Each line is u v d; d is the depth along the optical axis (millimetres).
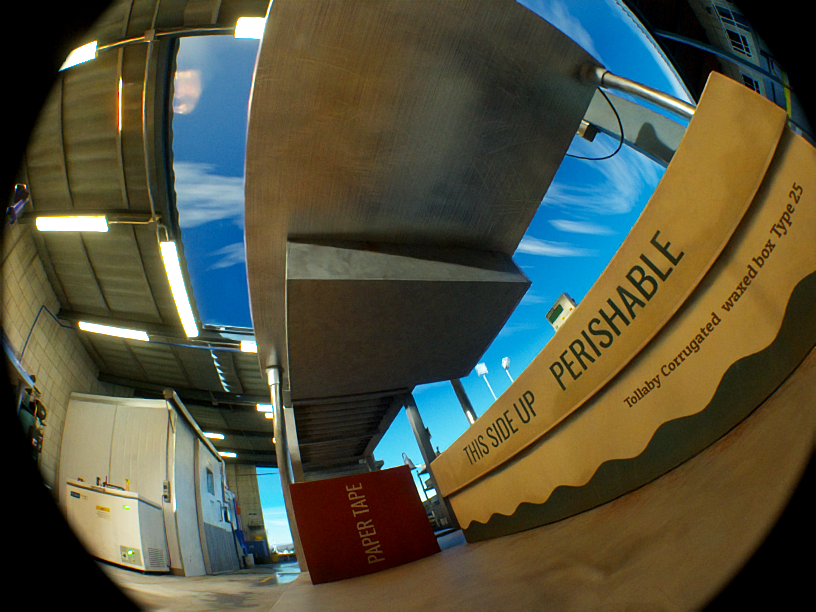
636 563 55
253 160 452
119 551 927
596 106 813
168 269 2136
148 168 1560
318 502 352
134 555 1012
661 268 147
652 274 153
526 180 695
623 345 172
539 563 116
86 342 2596
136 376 3351
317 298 557
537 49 455
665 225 143
